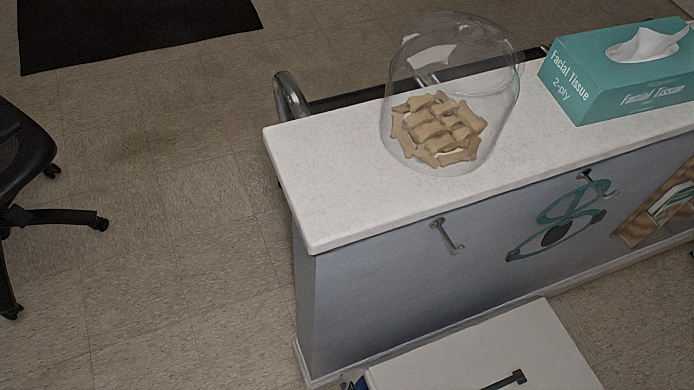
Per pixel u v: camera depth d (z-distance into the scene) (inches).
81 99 81.59
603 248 57.42
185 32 92.06
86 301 62.68
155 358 59.34
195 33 92.08
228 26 93.82
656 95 28.25
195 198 72.32
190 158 76.31
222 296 64.23
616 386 61.10
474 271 44.31
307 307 39.51
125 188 72.49
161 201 71.65
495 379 46.04
